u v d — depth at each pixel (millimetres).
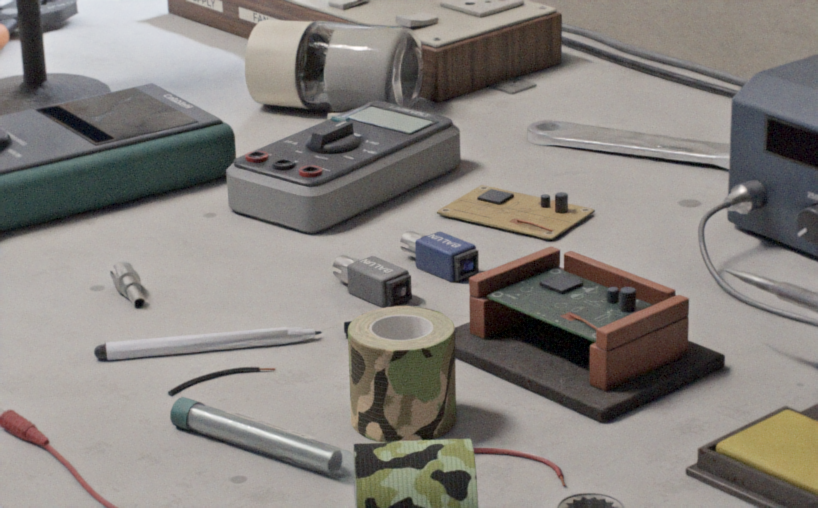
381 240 1323
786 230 1290
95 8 1762
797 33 1594
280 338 1192
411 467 958
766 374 1151
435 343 1076
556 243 1313
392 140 1385
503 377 1150
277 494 1047
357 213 1355
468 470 957
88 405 1135
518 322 1191
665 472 1059
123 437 1103
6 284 1276
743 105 1291
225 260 1301
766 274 1266
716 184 1394
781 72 1300
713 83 1568
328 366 1170
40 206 1347
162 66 1628
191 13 1724
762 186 1295
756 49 1625
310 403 1132
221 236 1334
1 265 1301
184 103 1435
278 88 1513
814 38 1584
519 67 1586
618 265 1282
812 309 1120
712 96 1543
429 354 1074
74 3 1722
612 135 1456
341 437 1098
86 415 1125
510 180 1407
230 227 1346
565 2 1754
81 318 1231
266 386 1150
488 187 1387
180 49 1664
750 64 1633
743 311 1222
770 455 1037
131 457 1084
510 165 1431
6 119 1415
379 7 1610
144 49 1665
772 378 1147
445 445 970
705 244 1263
